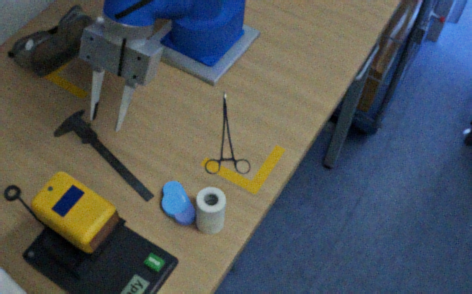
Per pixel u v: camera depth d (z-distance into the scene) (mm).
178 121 954
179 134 936
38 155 890
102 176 873
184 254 800
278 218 1819
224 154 916
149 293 737
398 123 2112
